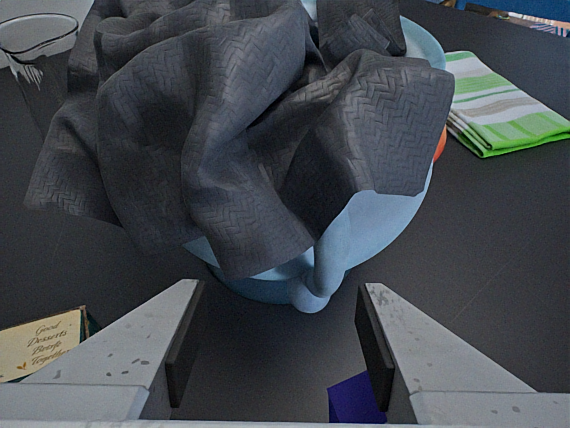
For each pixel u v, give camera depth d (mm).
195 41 120
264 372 254
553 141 466
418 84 120
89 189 195
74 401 57
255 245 126
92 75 204
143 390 60
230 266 123
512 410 58
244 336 272
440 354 73
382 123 122
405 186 133
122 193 158
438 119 124
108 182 157
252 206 125
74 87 208
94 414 55
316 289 166
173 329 79
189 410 236
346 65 143
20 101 482
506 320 289
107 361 69
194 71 125
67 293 291
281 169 146
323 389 248
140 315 83
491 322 287
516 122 469
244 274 125
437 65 185
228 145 140
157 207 161
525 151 448
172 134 148
